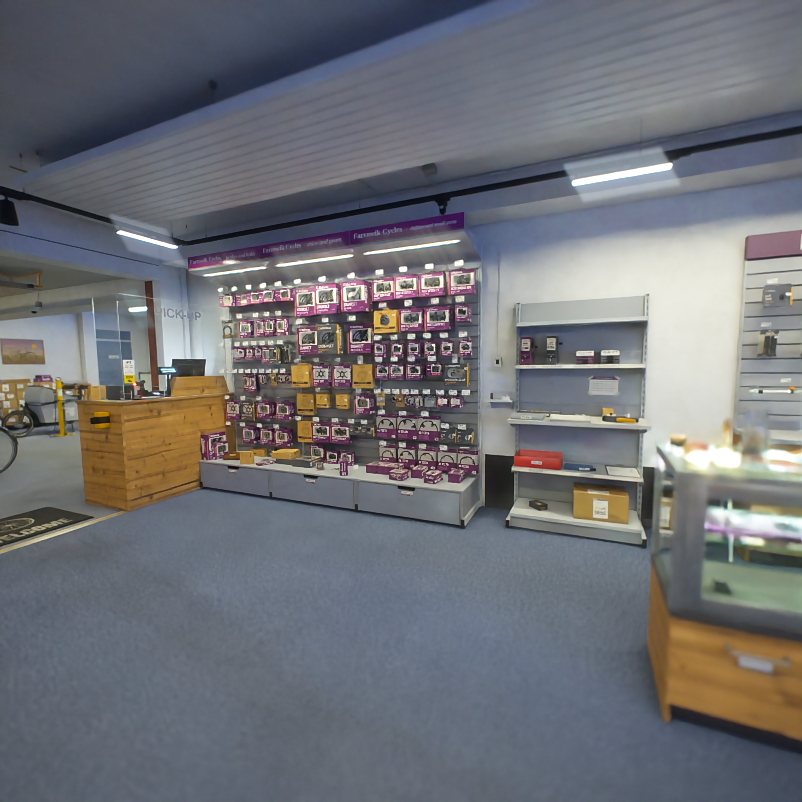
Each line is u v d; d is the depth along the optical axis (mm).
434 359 3693
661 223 3173
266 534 3350
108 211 3395
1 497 4405
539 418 3248
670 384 3243
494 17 1547
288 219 4144
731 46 1695
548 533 3301
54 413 8545
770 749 1447
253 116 2129
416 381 4039
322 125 2217
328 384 4247
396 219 3677
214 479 4531
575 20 1556
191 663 1902
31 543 3230
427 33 1653
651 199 3182
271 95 1979
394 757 1435
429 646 1997
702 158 2757
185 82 2206
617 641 2016
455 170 3249
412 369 3844
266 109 2072
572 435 3538
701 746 1462
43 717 1618
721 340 3086
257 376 4852
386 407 4198
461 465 3773
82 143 2792
